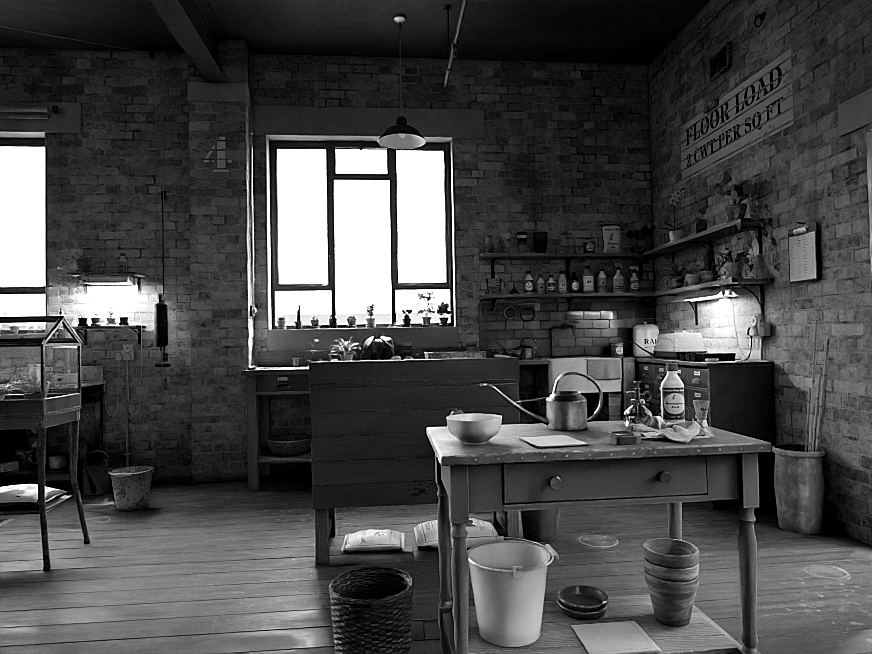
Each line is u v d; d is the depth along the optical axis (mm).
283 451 4423
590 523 3379
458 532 1516
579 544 3038
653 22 4565
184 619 2285
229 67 4693
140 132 4830
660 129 5067
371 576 1998
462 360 2924
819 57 3205
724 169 4132
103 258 4778
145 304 4800
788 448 3323
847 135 3029
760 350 3724
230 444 4625
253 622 2251
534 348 5097
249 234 4756
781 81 3514
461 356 4483
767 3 3632
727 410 3597
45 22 4384
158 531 3378
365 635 1748
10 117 4671
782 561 2749
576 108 5200
